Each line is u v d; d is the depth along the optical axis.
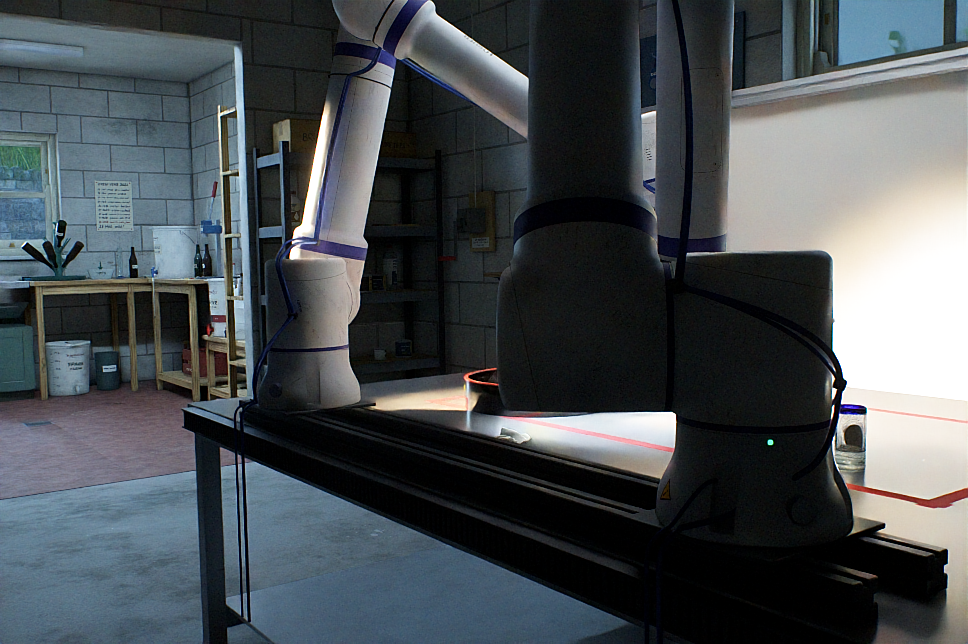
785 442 0.904
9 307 7.085
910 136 2.069
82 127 7.711
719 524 0.925
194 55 7.108
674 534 0.909
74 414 6.387
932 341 2.055
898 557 0.901
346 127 1.918
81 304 7.774
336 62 1.932
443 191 5.010
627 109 1.023
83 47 6.773
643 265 0.956
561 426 1.789
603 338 0.916
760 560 0.866
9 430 5.820
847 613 0.812
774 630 0.823
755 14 3.315
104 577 3.084
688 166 0.964
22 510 3.939
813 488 0.905
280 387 1.757
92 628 2.657
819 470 0.917
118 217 7.909
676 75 1.199
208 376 6.734
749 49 3.346
